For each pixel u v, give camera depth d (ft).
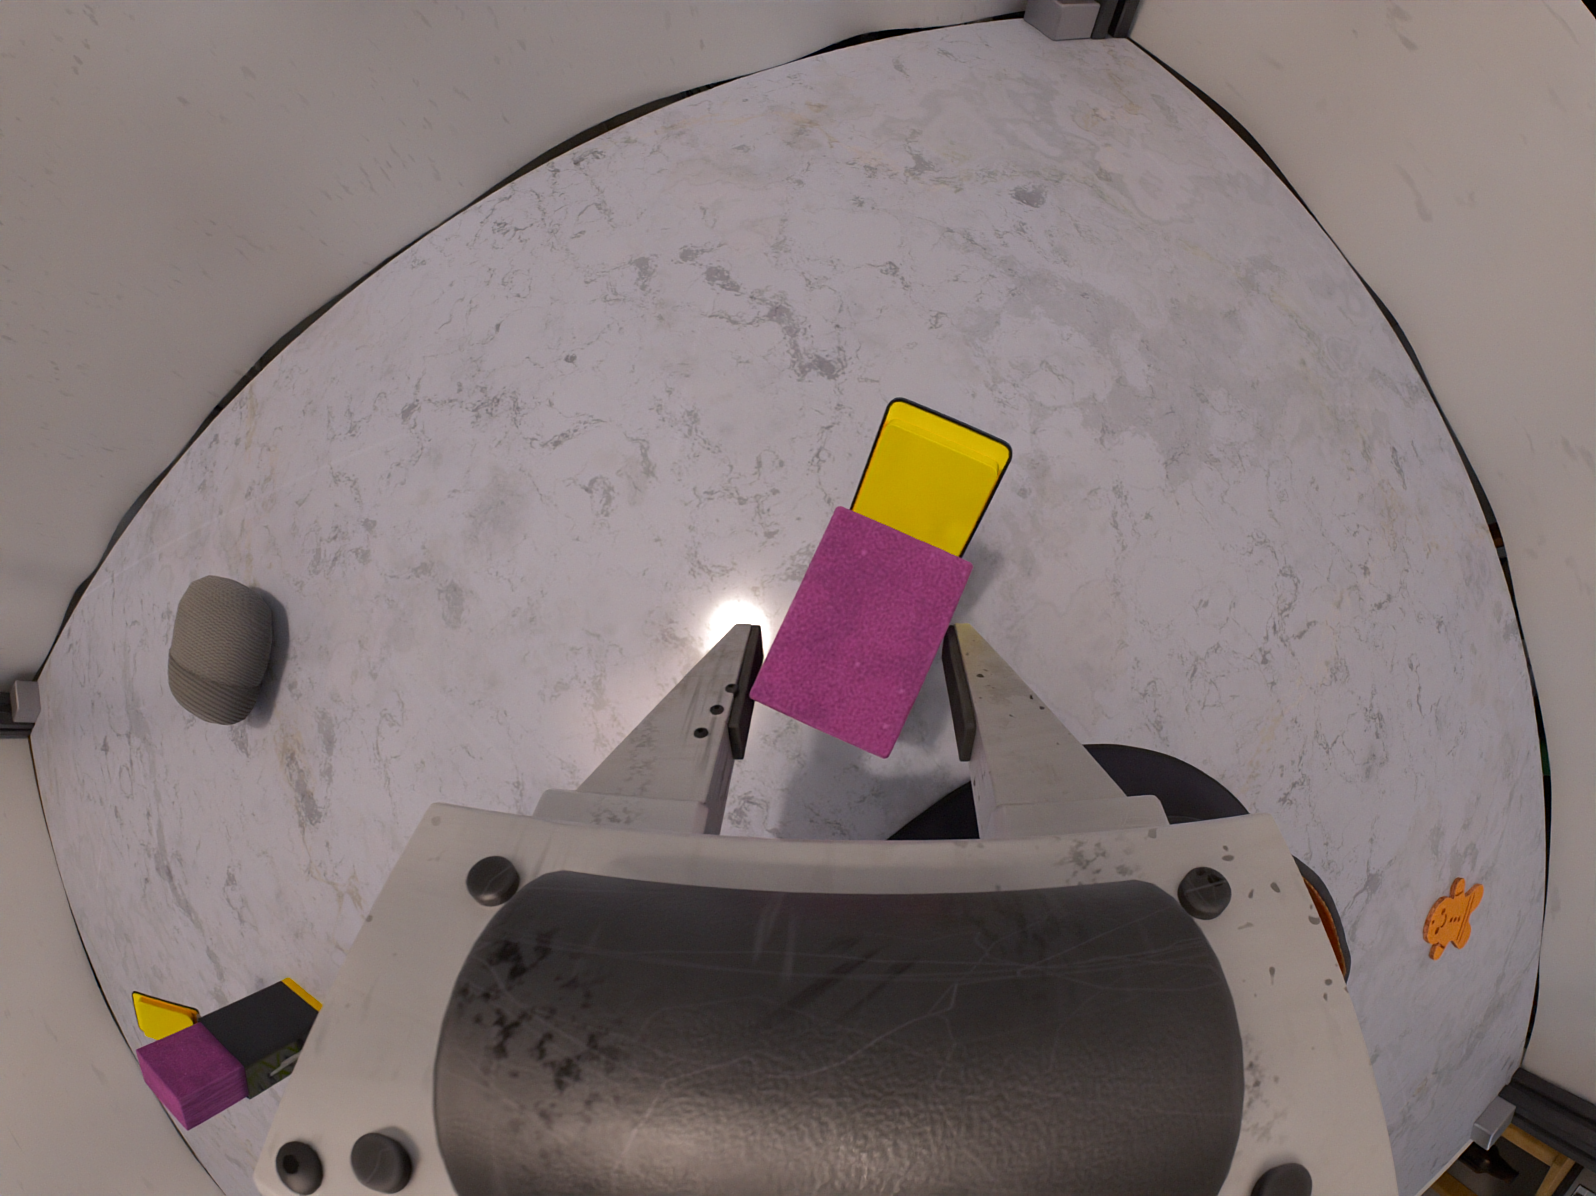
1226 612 0.750
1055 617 0.774
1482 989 0.557
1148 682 0.752
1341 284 0.782
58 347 0.495
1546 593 0.569
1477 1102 0.464
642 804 0.283
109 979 0.864
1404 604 0.712
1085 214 0.838
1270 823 0.180
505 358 0.892
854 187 0.876
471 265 0.929
